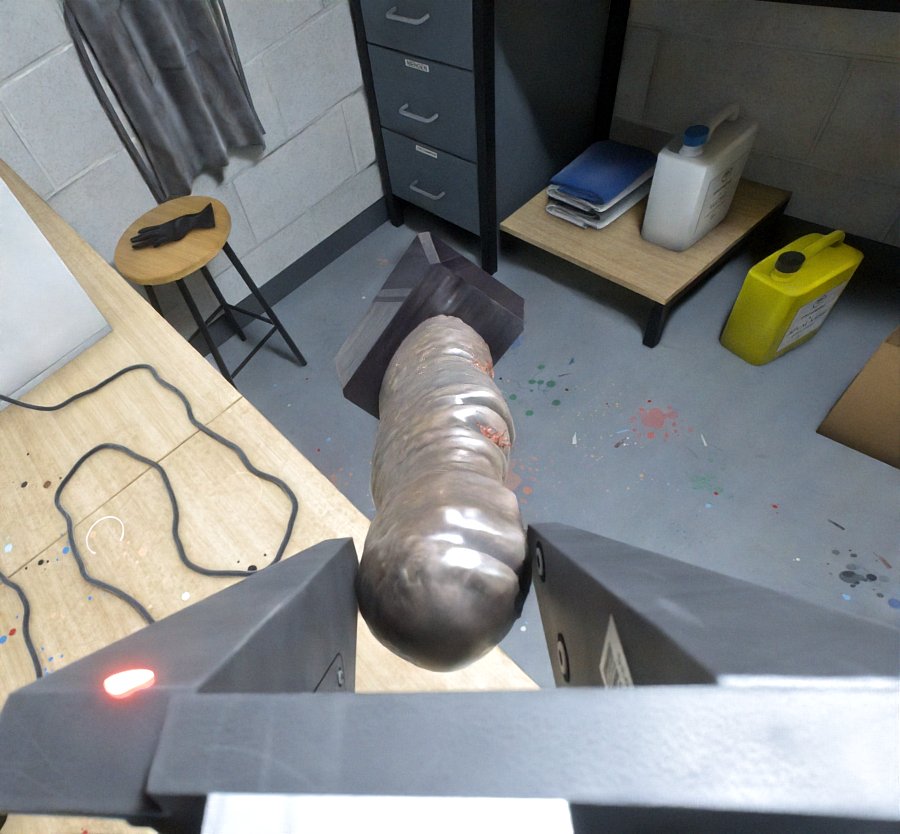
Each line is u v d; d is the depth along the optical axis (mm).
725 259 1590
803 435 1424
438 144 1751
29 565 672
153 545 641
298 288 2187
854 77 1376
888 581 1227
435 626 117
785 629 52
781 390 1497
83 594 632
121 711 52
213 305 2028
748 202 1609
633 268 1594
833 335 1539
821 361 1510
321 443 1787
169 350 803
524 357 1757
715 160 1387
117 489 697
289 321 2106
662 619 58
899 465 1325
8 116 1387
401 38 1603
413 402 179
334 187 2034
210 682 55
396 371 224
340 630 118
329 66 1773
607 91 1777
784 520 1335
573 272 1880
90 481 715
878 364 1212
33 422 799
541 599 126
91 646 596
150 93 1460
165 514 659
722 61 1547
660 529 1394
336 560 121
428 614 117
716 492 1405
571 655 99
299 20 1645
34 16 1311
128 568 634
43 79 1383
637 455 1505
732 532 1350
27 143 1439
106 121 1508
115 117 1493
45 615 630
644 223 1603
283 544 593
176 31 1424
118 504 684
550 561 110
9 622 638
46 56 1365
